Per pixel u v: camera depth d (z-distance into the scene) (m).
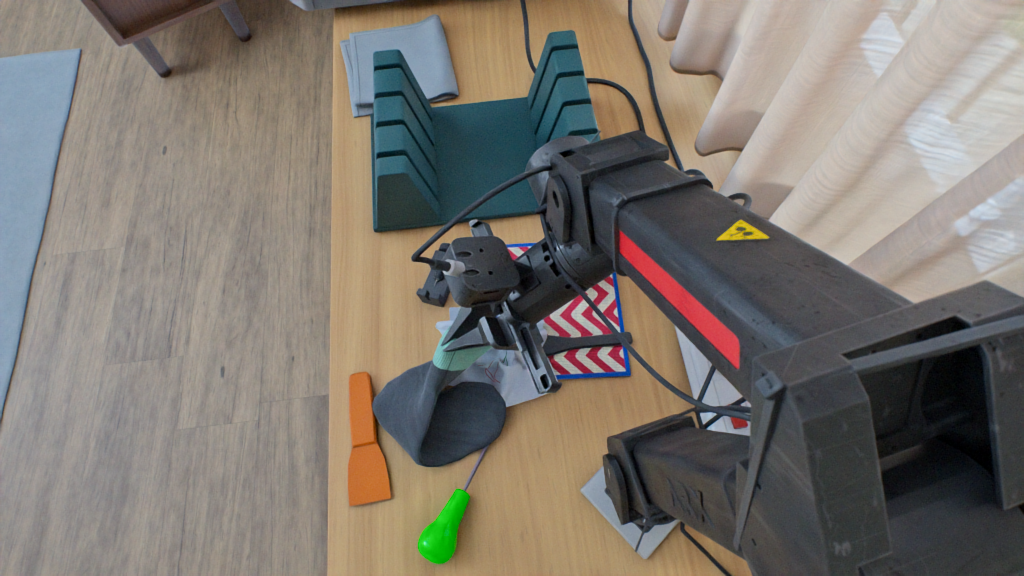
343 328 0.642
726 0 0.621
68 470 1.160
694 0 0.632
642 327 0.631
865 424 0.162
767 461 0.185
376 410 0.577
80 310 1.311
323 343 1.258
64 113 1.556
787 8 0.487
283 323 1.281
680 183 0.297
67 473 1.158
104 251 1.374
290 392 1.214
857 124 0.388
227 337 1.271
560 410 0.596
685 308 0.255
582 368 0.610
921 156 0.381
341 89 0.791
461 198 0.694
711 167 0.717
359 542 0.549
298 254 1.354
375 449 0.577
